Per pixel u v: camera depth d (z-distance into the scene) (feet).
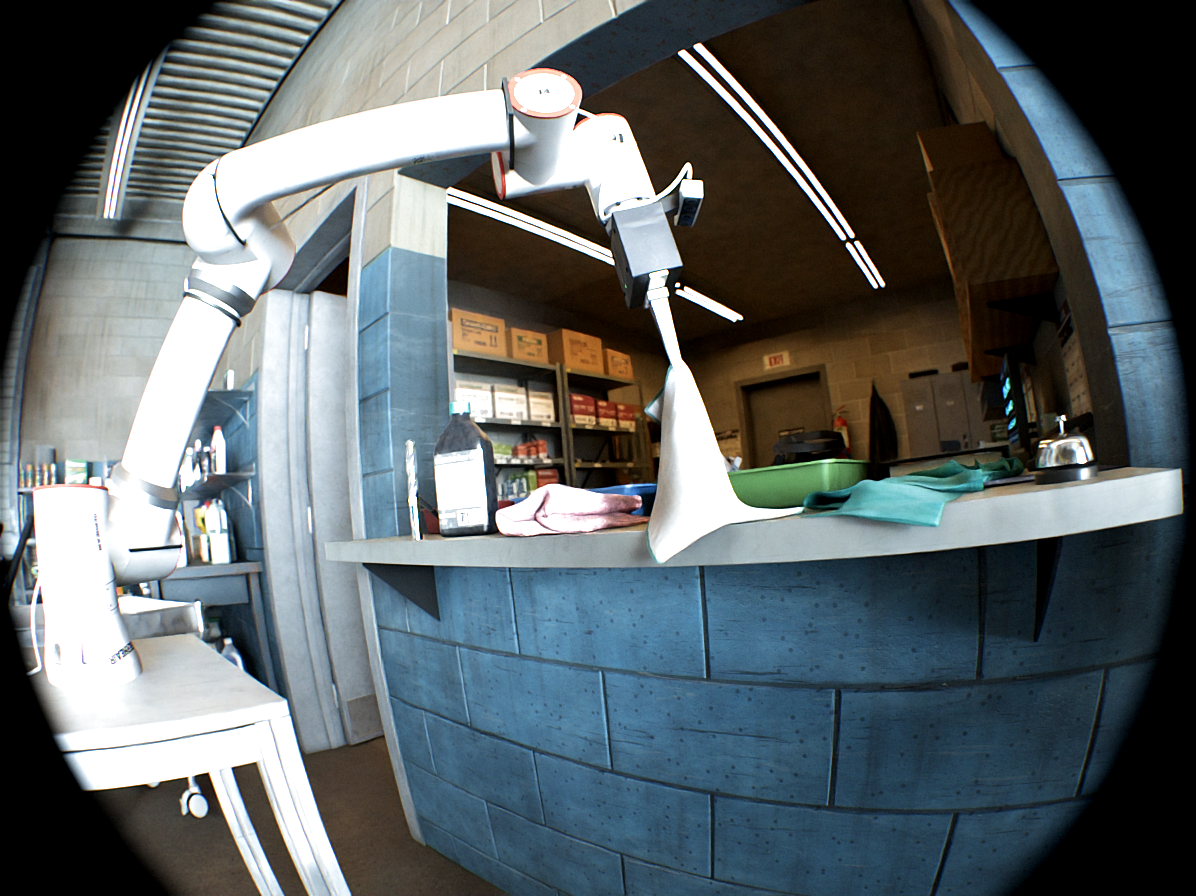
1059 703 1.414
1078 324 1.740
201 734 1.089
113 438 11.708
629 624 2.835
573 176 2.005
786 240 11.866
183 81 7.887
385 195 4.603
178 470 1.817
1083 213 1.285
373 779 5.909
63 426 10.129
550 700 3.217
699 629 2.572
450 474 3.064
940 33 3.273
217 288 1.721
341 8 7.160
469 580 3.675
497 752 3.575
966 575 1.771
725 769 2.452
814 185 8.925
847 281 14.509
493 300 13.787
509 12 3.516
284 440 7.023
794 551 1.608
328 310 7.578
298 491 7.131
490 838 3.719
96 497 1.287
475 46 3.793
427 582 3.877
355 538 4.707
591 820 3.025
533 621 3.288
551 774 3.235
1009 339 5.149
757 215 10.623
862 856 1.921
